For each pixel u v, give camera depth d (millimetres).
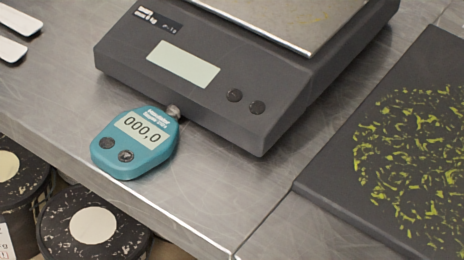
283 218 704
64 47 881
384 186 703
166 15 821
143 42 809
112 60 811
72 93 830
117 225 1383
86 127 795
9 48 874
